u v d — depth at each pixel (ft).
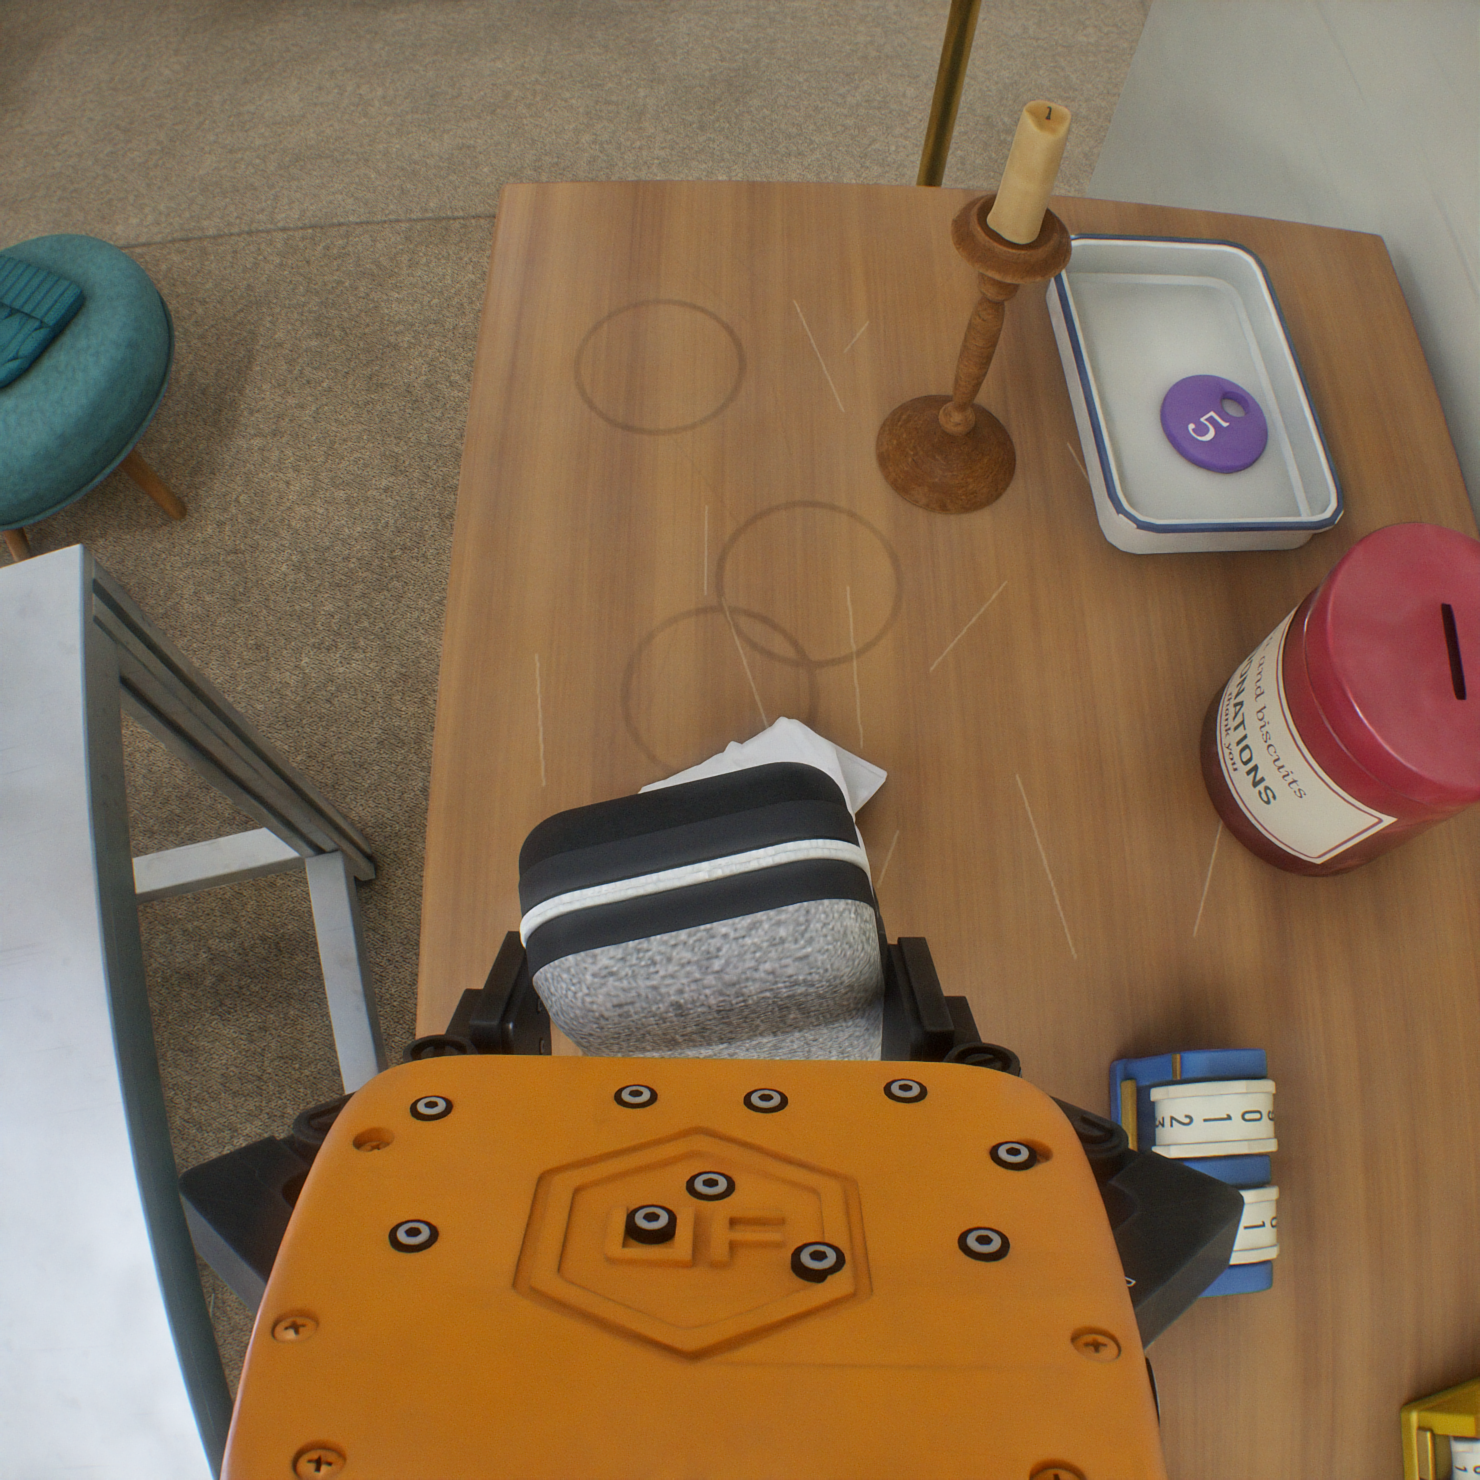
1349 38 2.006
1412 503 1.694
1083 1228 0.433
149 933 3.849
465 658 1.523
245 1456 0.303
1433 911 1.473
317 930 3.442
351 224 4.957
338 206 4.994
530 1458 0.309
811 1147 0.474
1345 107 2.073
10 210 4.983
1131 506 1.640
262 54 5.384
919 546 1.613
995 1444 0.324
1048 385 1.720
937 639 1.567
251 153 5.112
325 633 4.271
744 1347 0.360
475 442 1.634
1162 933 1.447
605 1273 0.398
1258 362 1.743
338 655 4.244
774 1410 0.333
